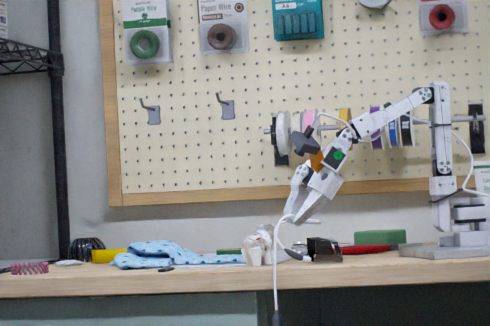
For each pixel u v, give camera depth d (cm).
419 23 233.0
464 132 231.2
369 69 235.3
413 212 235.6
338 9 236.8
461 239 188.2
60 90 248.1
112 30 246.4
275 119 238.4
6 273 205.9
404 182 233.2
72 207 250.9
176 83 243.8
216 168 241.7
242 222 243.0
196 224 245.0
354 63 236.0
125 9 242.5
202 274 185.4
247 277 183.8
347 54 236.3
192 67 243.1
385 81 234.6
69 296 190.3
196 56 242.9
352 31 236.2
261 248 188.8
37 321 193.3
